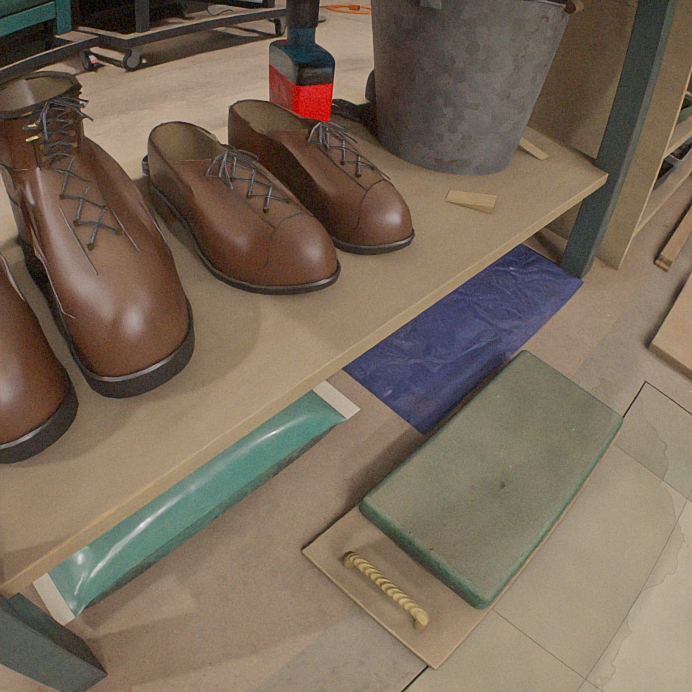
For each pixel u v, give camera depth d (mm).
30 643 302
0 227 564
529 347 799
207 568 527
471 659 476
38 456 356
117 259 366
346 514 579
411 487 570
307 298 501
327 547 549
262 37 2050
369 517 562
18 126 344
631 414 718
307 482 614
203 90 1504
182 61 1759
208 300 490
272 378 431
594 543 573
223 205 485
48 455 358
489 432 629
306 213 493
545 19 524
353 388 718
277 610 503
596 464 643
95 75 1674
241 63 1732
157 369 385
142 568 505
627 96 686
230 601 504
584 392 684
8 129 345
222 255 490
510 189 693
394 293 515
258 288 494
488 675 463
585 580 539
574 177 752
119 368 374
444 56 571
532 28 530
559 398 673
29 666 314
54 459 356
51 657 332
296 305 493
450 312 835
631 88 674
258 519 575
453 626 493
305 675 456
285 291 491
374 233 533
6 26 1514
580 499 616
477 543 526
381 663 470
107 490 345
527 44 549
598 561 556
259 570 532
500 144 678
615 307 890
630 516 599
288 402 434
